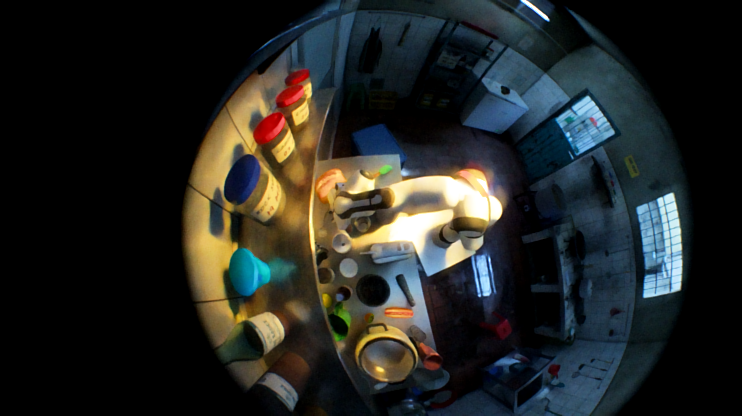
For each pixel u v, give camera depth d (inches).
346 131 69.34
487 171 95.90
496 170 99.10
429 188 18.06
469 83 81.16
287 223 10.76
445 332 66.31
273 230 10.02
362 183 23.16
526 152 106.90
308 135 12.70
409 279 36.06
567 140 73.71
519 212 98.28
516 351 70.63
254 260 6.55
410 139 81.66
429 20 31.76
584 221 73.47
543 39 34.74
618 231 52.91
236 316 5.01
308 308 10.06
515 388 40.73
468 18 30.58
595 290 65.73
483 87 69.98
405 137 80.86
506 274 84.45
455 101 97.73
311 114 13.09
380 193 18.65
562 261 69.65
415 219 44.36
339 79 45.71
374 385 26.02
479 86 72.31
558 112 71.26
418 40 44.54
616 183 50.33
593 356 46.22
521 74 69.41
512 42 43.87
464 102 82.78
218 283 3.92
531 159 104.46
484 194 20.05
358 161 37.33
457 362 64.26
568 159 77.69
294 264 10.42
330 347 9.83
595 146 57.55
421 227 44.48
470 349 68.07
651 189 30.13
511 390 41.03
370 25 27.72
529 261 90.72
